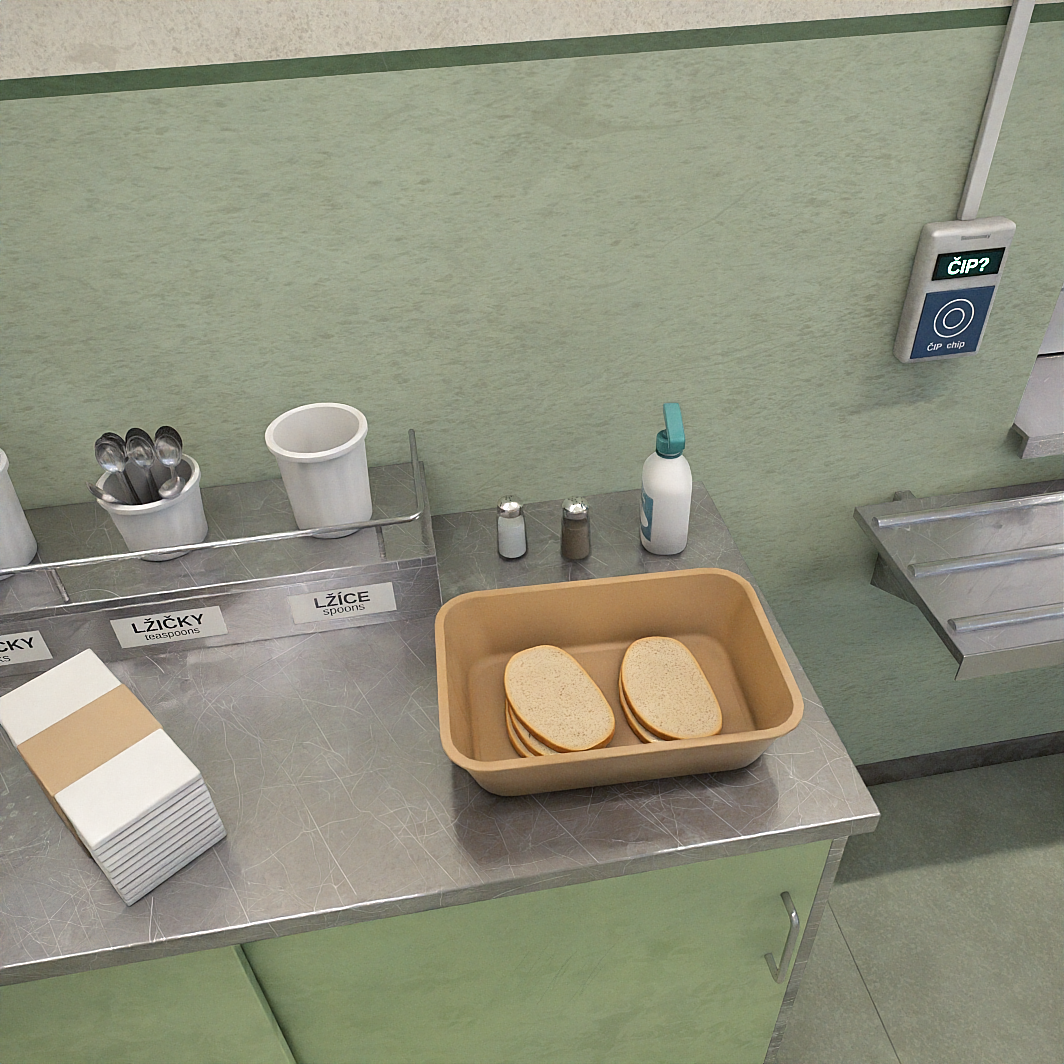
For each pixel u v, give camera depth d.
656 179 1.035
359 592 1.074
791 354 1.212
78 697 0.902
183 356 1.070
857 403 1.281
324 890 0.845
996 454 1.386
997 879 1.727
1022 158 1.095
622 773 0.898
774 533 1.409
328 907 0.832
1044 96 1.052
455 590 1.152
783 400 1.256
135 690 1.041
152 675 1.058
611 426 1.234
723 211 1.072
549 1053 1.178
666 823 0.888
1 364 1.039
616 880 0.940
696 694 0.977
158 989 0.884
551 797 0.914
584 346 1.152
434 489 1.249
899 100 1.027
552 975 1.046
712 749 0.877
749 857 0.957
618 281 1.105
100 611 1.027
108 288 1.007
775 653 0.939
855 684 1.682
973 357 1.266
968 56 1.009
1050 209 1.144
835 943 1.643
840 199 1.088
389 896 0.838
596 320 1.132
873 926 1.665
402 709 1.007
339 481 1.040
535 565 1.184
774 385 1.238
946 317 1.172
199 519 1.076
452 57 0.923
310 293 1.049
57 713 0.887
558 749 0.920
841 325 1.197
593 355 1.162
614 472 1.284
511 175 1.005
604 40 0.937
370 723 0.994
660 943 1.042
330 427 1.098
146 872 0.835
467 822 0.895
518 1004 1.077
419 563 1.062
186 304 1.033
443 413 1.177
